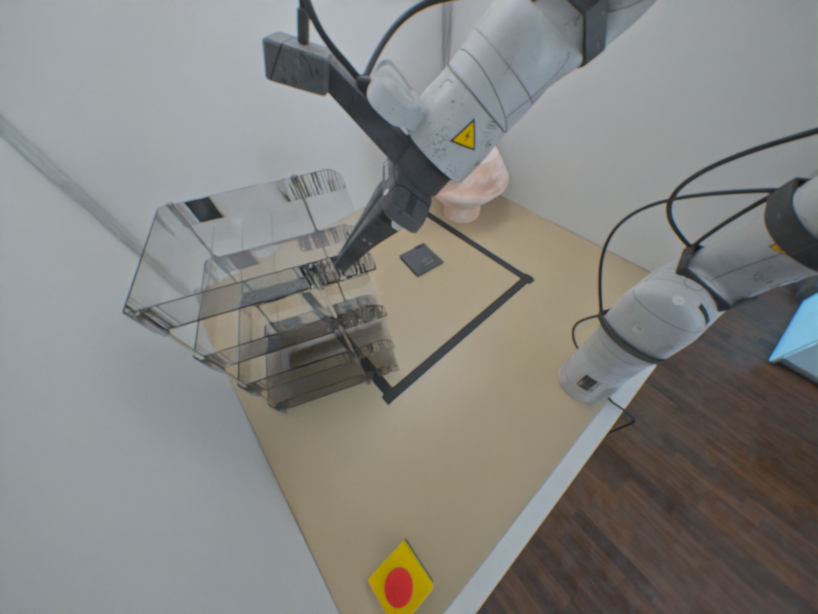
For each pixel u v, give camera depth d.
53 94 0.471
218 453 0.417
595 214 0.810
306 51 0.190
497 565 0.453
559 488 0.508
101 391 0.295
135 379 0.357
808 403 1.310
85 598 0.176
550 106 0.744
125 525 0.227
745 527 1.069
